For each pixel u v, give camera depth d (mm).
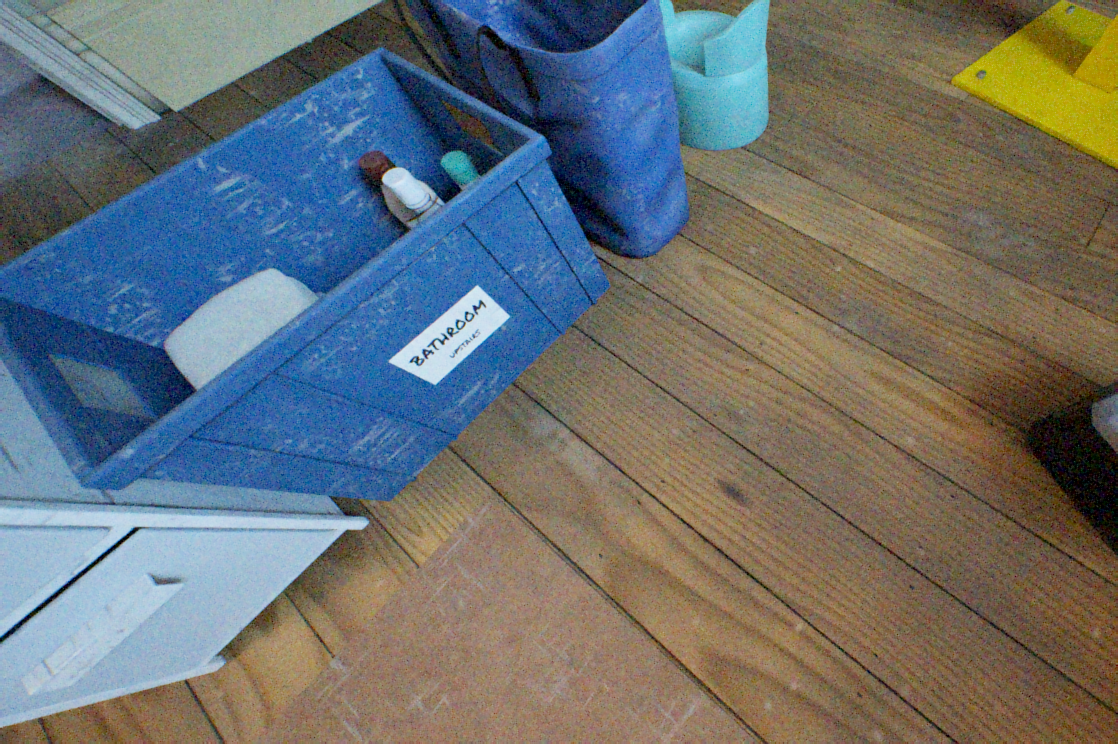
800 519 530
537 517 544
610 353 640
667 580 507
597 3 524
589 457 574
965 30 945
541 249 523
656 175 582
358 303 375
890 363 614
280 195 505
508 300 526
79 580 331
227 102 941
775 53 937
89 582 333
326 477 458
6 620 310
